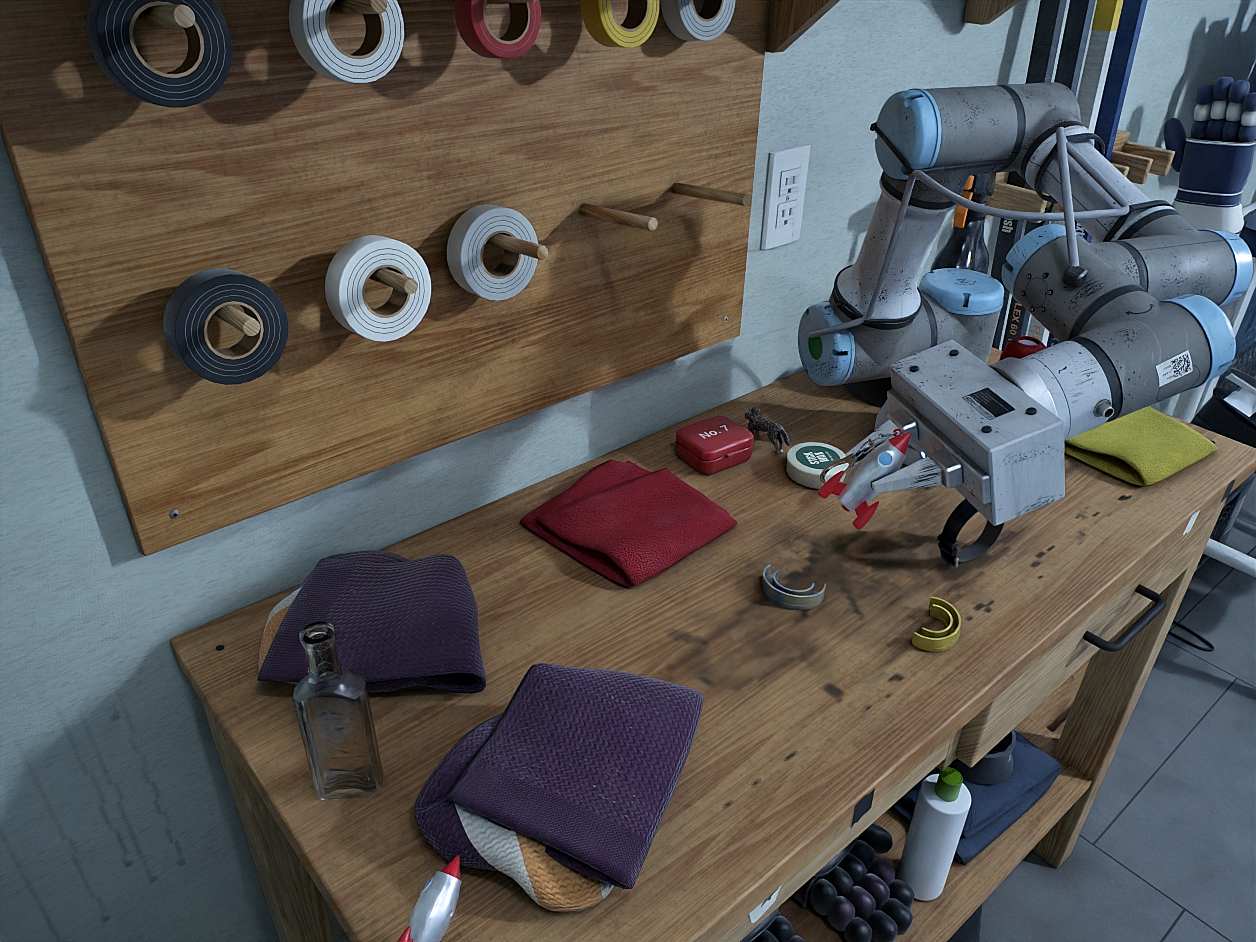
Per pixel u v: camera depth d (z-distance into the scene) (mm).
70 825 843
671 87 909
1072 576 925
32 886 844
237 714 751
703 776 711
